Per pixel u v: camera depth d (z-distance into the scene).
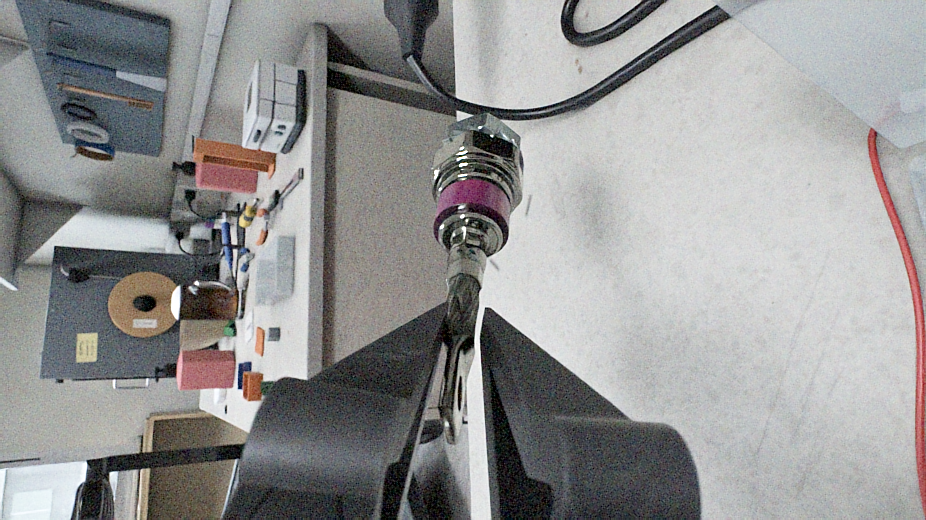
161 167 1.492
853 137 0.185
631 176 0.271
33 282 2.657
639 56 0.263
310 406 0.076
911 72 0.172
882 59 0.179
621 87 0.281
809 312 0.193
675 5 0.254
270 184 1.131
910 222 0.170
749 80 0.220
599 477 0.074
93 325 1.639
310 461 0.073
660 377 0.247
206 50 0.937
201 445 2.848
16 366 2.564
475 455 0.377
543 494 0.112
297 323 0.846
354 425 0.075
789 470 0.196
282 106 0.872
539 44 0.346
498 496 0.111
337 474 0.073
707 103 0.236
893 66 0.176
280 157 1.058
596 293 0.286
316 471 0.073
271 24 0.898
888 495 0.170
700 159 0.237
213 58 0.961
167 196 1.731
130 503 2.690
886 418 0.171
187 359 1.332
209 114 1.199
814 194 0.195
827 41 0.195
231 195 1.705
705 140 0.235
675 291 0.243
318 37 0.894
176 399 2.867
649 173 0.261
